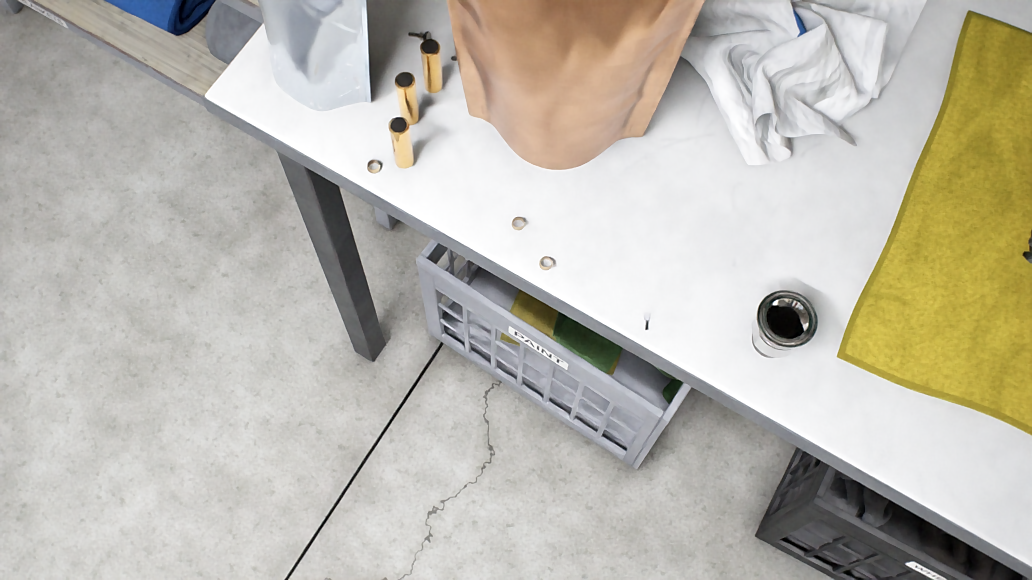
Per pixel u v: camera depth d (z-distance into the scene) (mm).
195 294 1858
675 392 1749
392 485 1749
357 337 1717
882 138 992
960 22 1039
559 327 1781
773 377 909
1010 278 941
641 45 805
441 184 966
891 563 1707
